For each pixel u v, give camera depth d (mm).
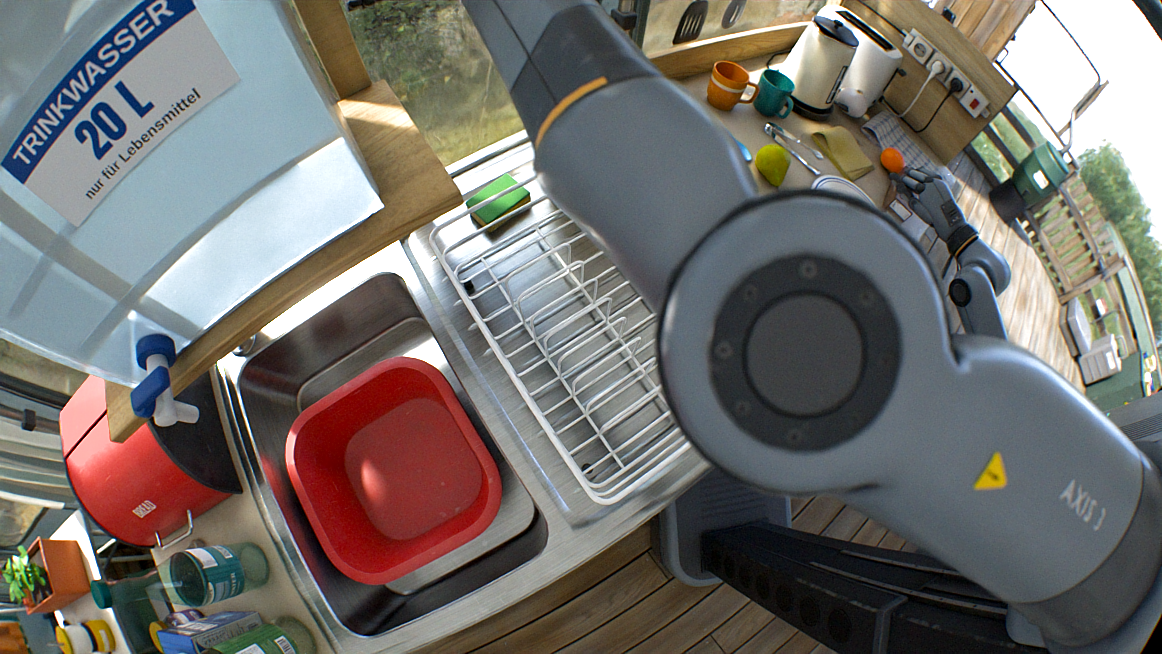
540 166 149
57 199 94
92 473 282
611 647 1010
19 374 1237
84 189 108
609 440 492
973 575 58
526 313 557
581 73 138
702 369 102
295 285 289
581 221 148
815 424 82
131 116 109
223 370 511
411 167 333
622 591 1091
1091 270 1075
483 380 519
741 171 109
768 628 998
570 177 137
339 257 299
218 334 272
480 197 593
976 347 69
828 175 644
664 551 976
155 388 185
